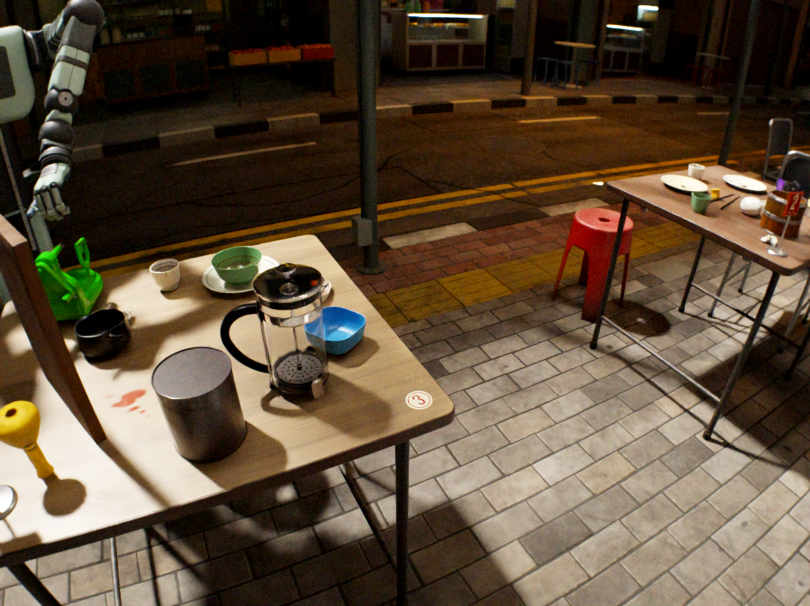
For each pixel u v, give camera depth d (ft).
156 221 10.890
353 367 2.911
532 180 13.571
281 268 2.409
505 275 8.989
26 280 1.808
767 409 5.989
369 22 6.914
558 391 6.378
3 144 3.909
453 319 7.760
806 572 3.979
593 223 7.326
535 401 6.210
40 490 2.025
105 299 3.476
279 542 4.467
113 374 2.769
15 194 4.147
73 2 2.927
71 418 2.440
